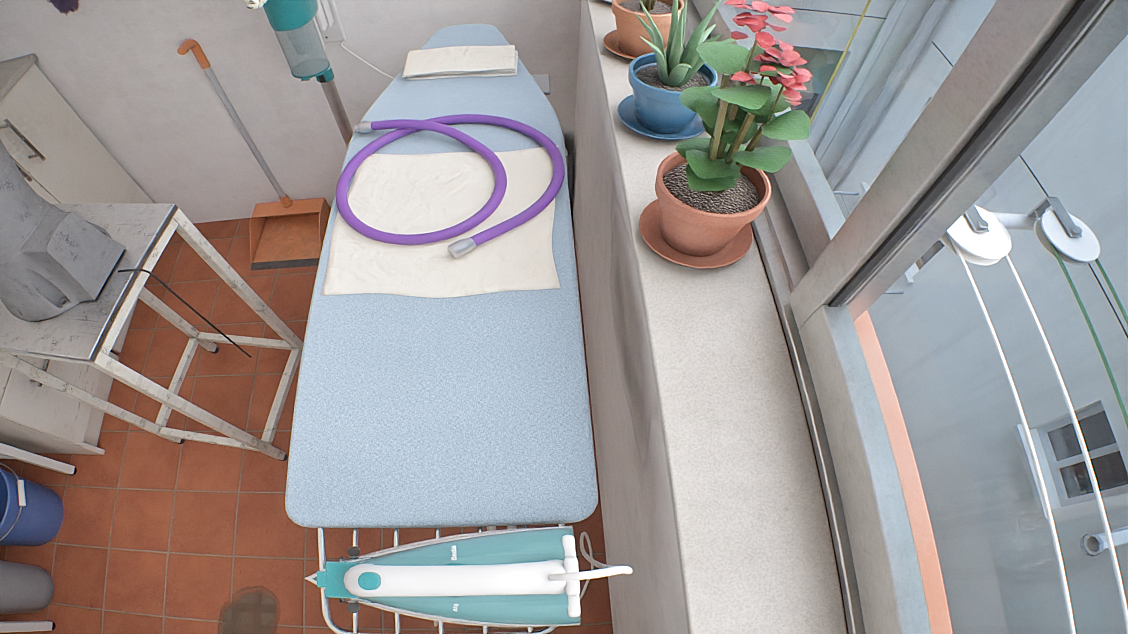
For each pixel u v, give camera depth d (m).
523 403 0.655
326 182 1.770
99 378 1.439
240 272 1.779
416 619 1.299
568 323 0.708
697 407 0.540
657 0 0.773
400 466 0.613
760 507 0.494
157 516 1.374
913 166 0.347
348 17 1.185
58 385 1.006
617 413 1.034
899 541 0.402
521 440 0.634
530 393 0.662
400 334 0.692
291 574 1.332
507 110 0.904
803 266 0.615
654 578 0.720
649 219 0.638
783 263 0.611
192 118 1.412
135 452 1.459
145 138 1.448
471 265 0.744
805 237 0.601
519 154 0.850
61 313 0.788
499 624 0.527
